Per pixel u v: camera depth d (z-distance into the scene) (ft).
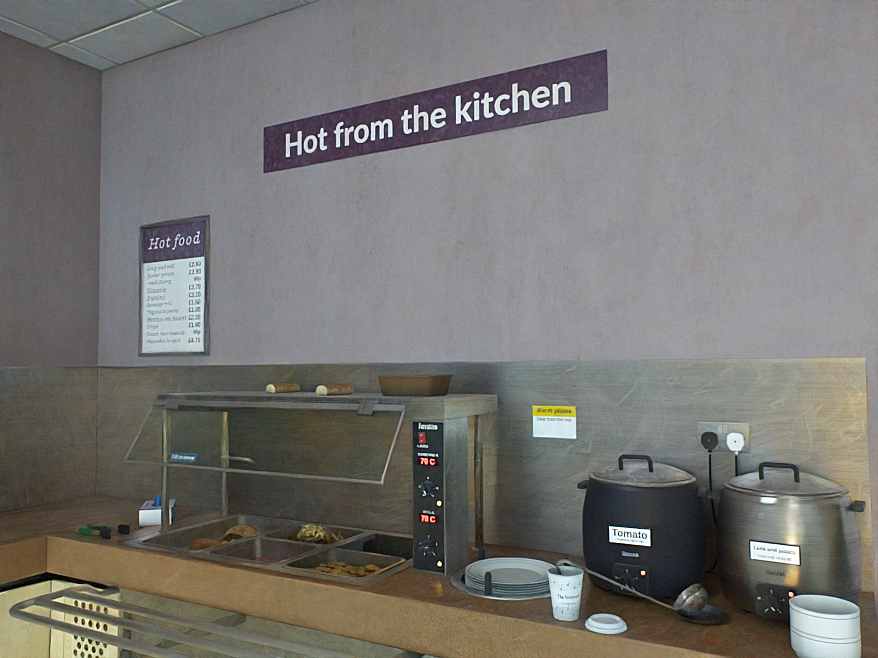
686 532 6.161
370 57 9.329
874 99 6.534
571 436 7.798
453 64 8.714
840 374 6.576
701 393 7.161
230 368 10.341
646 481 6.235
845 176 6.624
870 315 6.487
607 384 7.631
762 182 6.967
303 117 9.851
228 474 10.285
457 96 8.648
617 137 7.686
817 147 6.745
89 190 11.786
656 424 7.366
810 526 5.527
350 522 9.206
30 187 10.939
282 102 10.049
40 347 11.000
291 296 9.842
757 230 6.973
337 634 6.634
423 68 8.923
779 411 6.811
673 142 7.396
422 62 8.934
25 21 10.298
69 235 11.461
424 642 6.177
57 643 8.889
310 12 9.856
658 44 7.508
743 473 6.946
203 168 10.777
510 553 7.806
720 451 7.028
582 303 7.809
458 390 8.506
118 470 11.463
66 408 11.322
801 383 6.729
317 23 9.788
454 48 8.715
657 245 7.437
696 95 7.300
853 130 6.606
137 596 8.206
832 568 5.494
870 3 6.578
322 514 9.432
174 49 11.185
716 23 7.231
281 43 10.097
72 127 11.561
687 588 5.937
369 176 9.269
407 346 8.892
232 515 9.903
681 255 7.315
